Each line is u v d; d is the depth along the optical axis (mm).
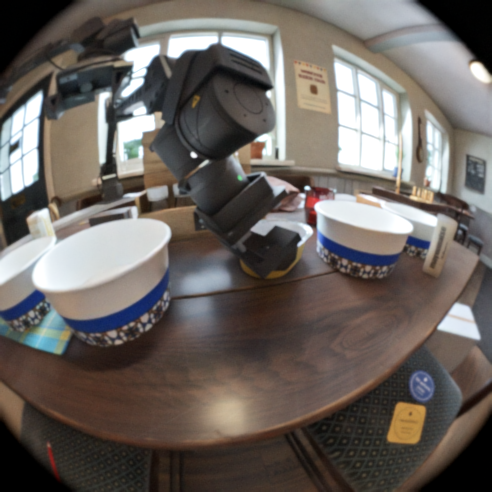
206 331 141
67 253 148
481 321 521
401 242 170
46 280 103
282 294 183
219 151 120
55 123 601
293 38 739
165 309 160
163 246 136
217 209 165
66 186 841
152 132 271
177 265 236
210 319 153
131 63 130
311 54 823
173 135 125
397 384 232
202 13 521
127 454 127
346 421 202
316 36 730
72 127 684
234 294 185
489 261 1118
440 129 1425
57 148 697
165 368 106
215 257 256
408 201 899
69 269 149
